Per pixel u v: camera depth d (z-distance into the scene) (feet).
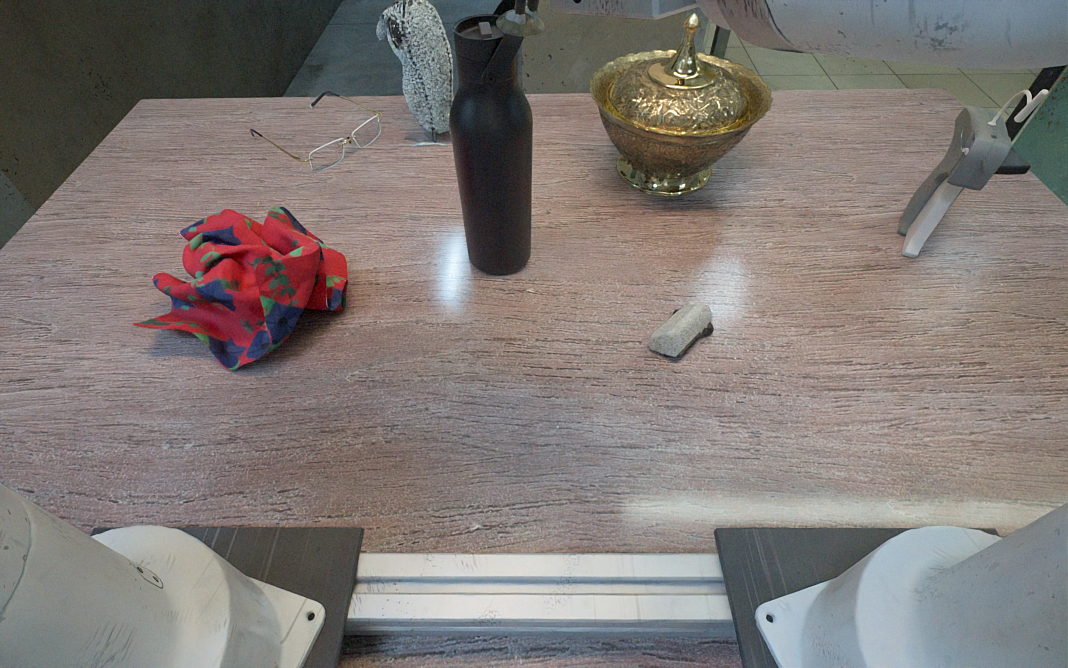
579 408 1.535
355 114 2.618
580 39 3.058
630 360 1.640
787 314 1.748
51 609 0.601
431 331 1.728
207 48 6.142
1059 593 0.571
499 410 1.536
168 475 1.426
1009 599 0.634
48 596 0.598
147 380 1.624
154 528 0.929
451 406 1.547
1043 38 0.376
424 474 1.415
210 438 1.494
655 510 1.343
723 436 1.470
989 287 1.809
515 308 1.786
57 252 2.006
